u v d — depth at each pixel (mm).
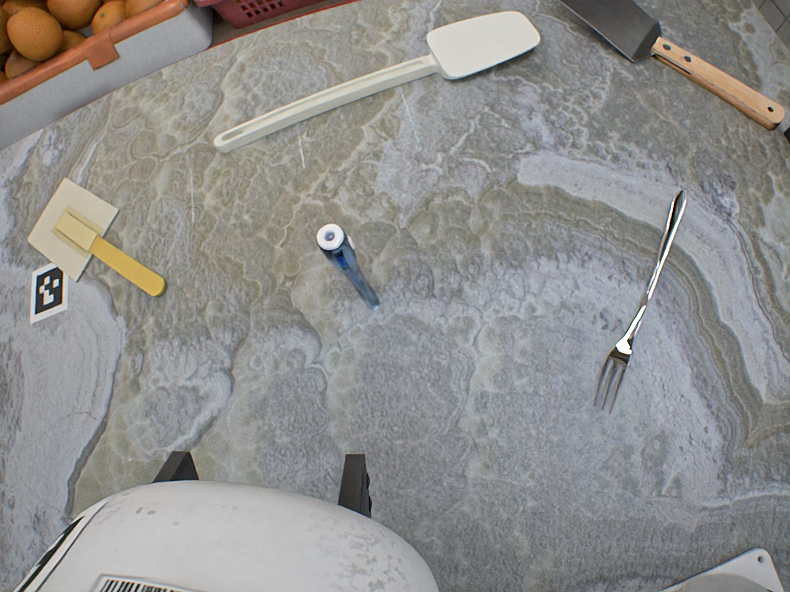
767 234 337
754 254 335
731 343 319
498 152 392
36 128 628
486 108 407
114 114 484
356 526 70
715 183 357
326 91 421
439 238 378
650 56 403
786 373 304
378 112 421
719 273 336
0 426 392
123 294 408
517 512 312
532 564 300
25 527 357
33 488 367
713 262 339
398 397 347
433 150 401
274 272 390
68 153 481
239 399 364
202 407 366
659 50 389
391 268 376
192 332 386
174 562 54
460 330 355
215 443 356
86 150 475
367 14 464
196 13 569
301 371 363
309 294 380
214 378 372
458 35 416
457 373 346
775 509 278
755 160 357
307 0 599
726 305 328
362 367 357
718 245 342
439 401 342
